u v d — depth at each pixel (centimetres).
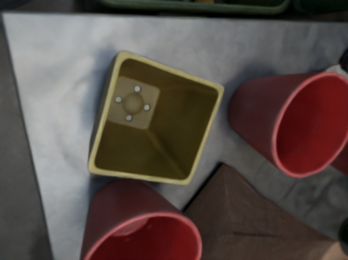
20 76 21.4
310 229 20.4
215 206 28.9
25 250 119.6
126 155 21.2
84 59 22.9
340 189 45.7
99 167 17.6
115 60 15.6
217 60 28.2
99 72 23.8
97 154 19.3
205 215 29.2
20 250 118.7
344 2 52.4
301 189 41.2
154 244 27.6
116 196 23.0
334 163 35.1
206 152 31.5
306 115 29.5
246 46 29.1
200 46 26.9
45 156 24.2
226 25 27.3
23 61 21.2
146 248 27.6
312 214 44.7
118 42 23.6
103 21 22.6
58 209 26.3
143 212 19.3
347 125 25.8
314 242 19.6
